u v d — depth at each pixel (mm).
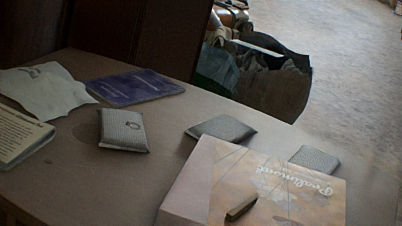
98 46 1405
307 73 2175
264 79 1859
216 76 1761
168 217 735
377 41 3985
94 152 901
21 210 724
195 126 1039
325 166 1020
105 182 833
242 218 758
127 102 1082
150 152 946
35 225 718
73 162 859
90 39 1411
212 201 779
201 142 928
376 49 3756
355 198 971
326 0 4894
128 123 979
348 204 946
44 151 865
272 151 1059
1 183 760
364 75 3123
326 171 1003
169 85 1206
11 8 1380
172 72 1548
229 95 1810
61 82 1036
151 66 1463
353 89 2848
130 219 768
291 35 3486
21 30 1465
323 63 3122
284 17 3875
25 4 1436
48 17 1576
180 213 735
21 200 739
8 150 807
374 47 3792
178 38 1498
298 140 1130
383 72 3286
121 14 1356
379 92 2917
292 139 1128
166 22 1427
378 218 926
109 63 1250
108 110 1010
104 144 917
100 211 766
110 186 827
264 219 769
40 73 1040
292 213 799
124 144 926
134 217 774
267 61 2153
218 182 828
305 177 905
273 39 2299
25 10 1447
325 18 4200
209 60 1752
